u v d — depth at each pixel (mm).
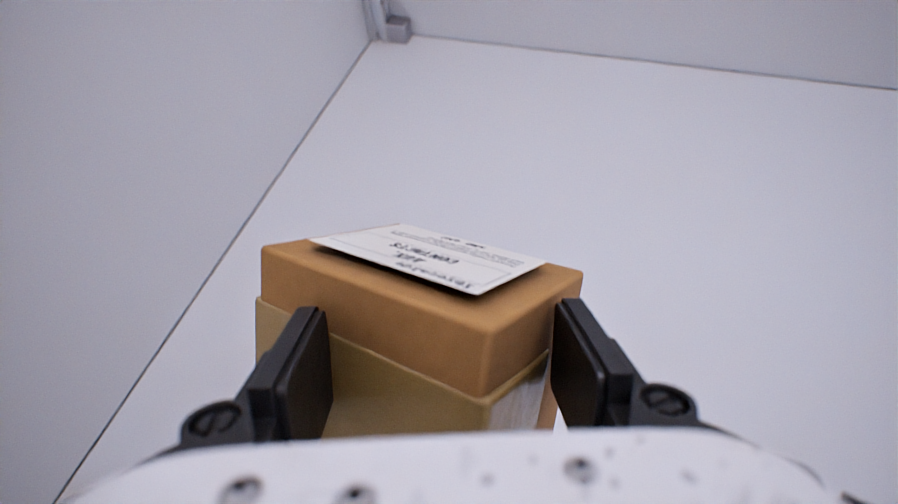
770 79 597
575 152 542
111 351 379
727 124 555
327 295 131
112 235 359
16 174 288
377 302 120
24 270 304
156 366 418
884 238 452
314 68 574
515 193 511
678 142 542
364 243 151
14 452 322
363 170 544
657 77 612
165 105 380
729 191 496
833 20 532
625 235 471
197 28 395
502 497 52
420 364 116
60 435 352
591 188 509
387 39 690
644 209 489
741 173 510
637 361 396
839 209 475
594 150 542
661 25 590
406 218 500
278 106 521
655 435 62
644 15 586
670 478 55
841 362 386
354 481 55
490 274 133
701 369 389
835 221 467
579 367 110
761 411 367
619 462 57
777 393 375
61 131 308
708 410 370
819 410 365
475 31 670
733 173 510
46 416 338
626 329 413
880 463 342
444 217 497
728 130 549
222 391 401
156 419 390
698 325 411
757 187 497
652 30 598
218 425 88
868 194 484
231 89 447
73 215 327
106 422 389
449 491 53
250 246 490
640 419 85
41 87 292
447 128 578
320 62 584
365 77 648
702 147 535
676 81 606
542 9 617
